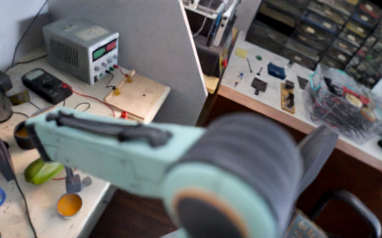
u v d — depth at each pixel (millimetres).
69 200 494
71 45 679
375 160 858
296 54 1448
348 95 954
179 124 1013
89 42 679
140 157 133
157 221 1254
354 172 882
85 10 765
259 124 118
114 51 799
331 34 1304
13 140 558
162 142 128
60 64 759
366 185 903
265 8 1348
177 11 678
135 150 134
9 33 683
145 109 756
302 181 615
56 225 458
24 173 473
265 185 88
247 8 1448
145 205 1298
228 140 105
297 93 1145
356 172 878
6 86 638
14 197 467
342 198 853
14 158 527
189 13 952
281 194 92
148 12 707
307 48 1424
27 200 473
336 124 1013
